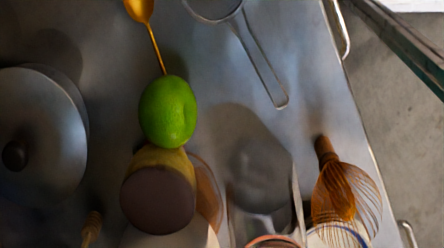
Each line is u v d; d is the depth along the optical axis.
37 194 0.438
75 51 0.464
